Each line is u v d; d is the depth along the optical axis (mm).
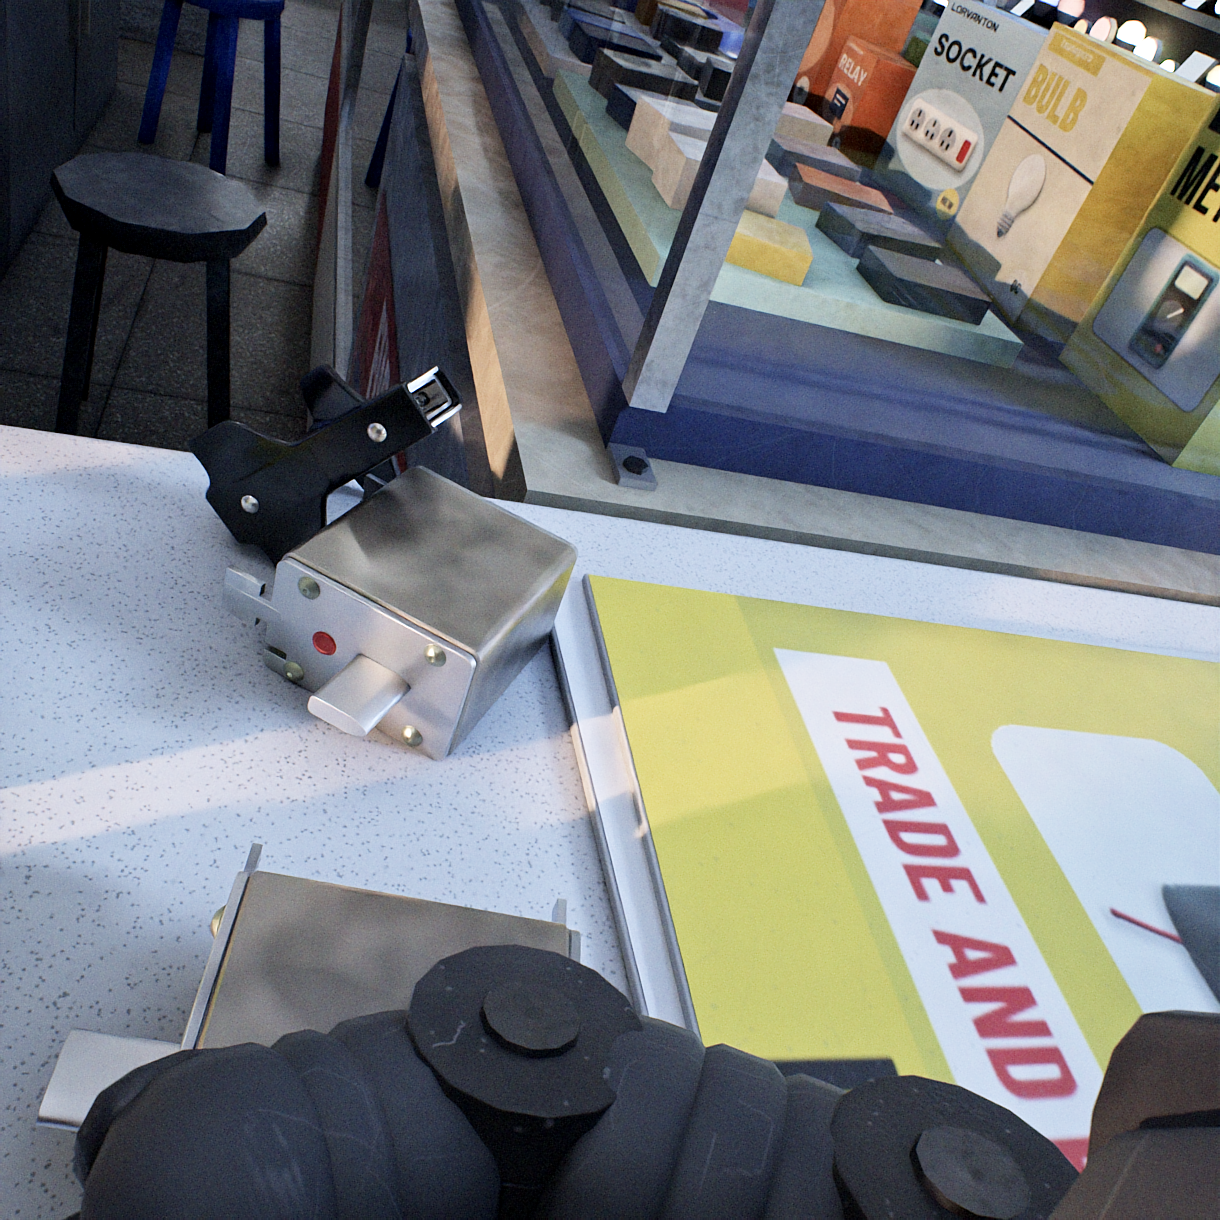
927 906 215
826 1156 56
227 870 180
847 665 273
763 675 258
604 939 193
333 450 227
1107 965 218
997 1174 57
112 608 219
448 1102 55
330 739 209
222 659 217
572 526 295
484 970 65
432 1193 53
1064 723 283
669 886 199
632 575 286
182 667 212
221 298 1607
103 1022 155
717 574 299
